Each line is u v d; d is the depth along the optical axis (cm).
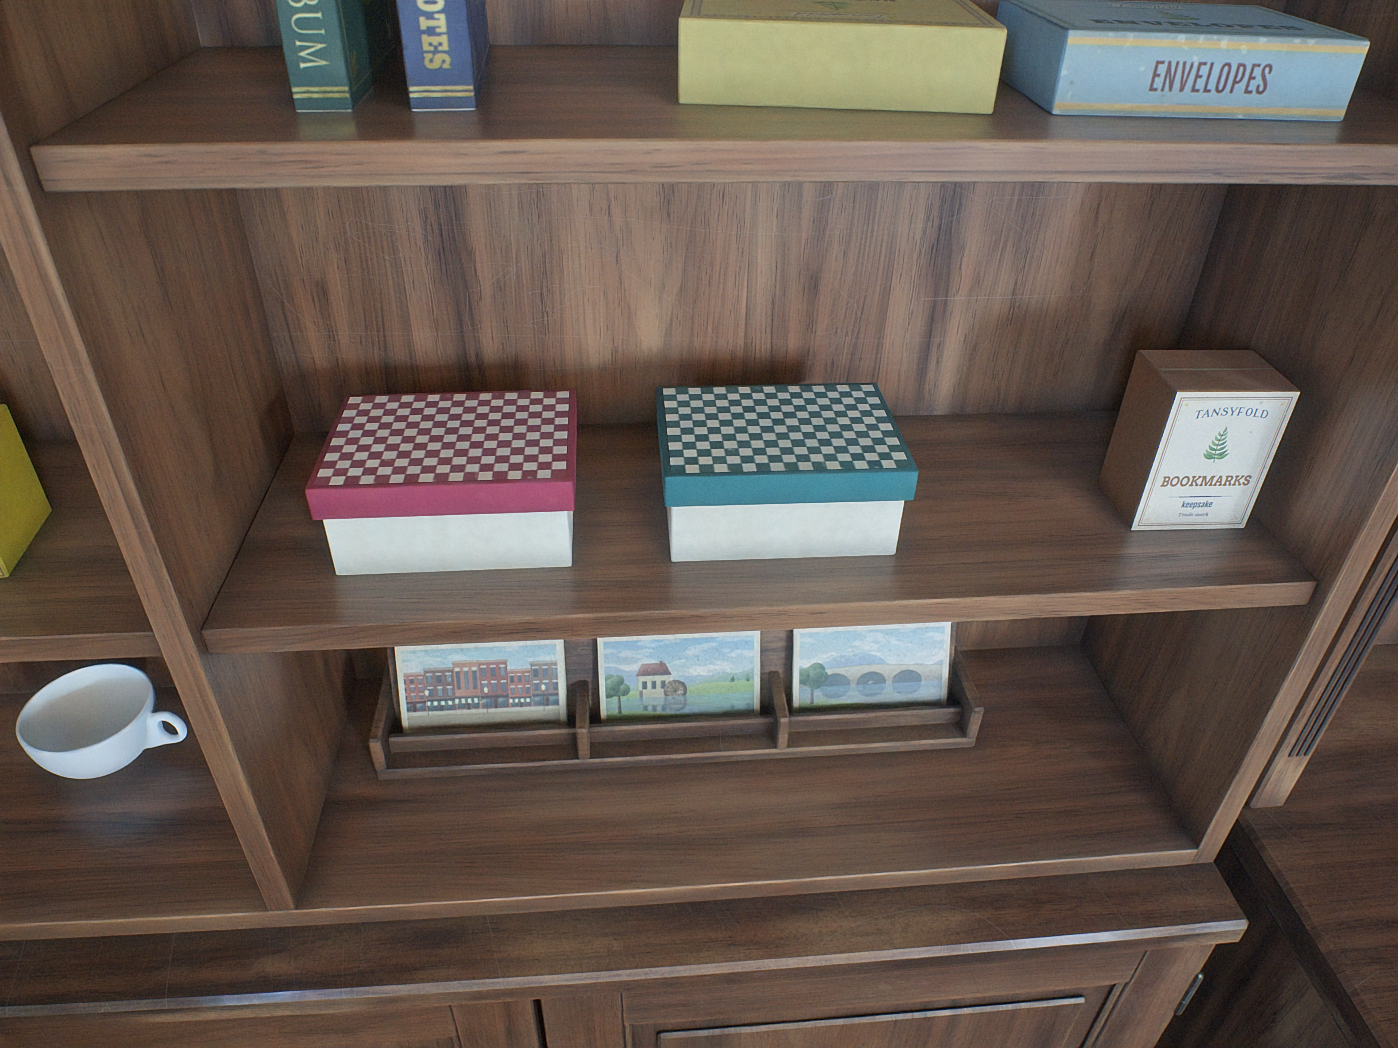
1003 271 74.2
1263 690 69.9
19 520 63.0
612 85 52.8
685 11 48.6
